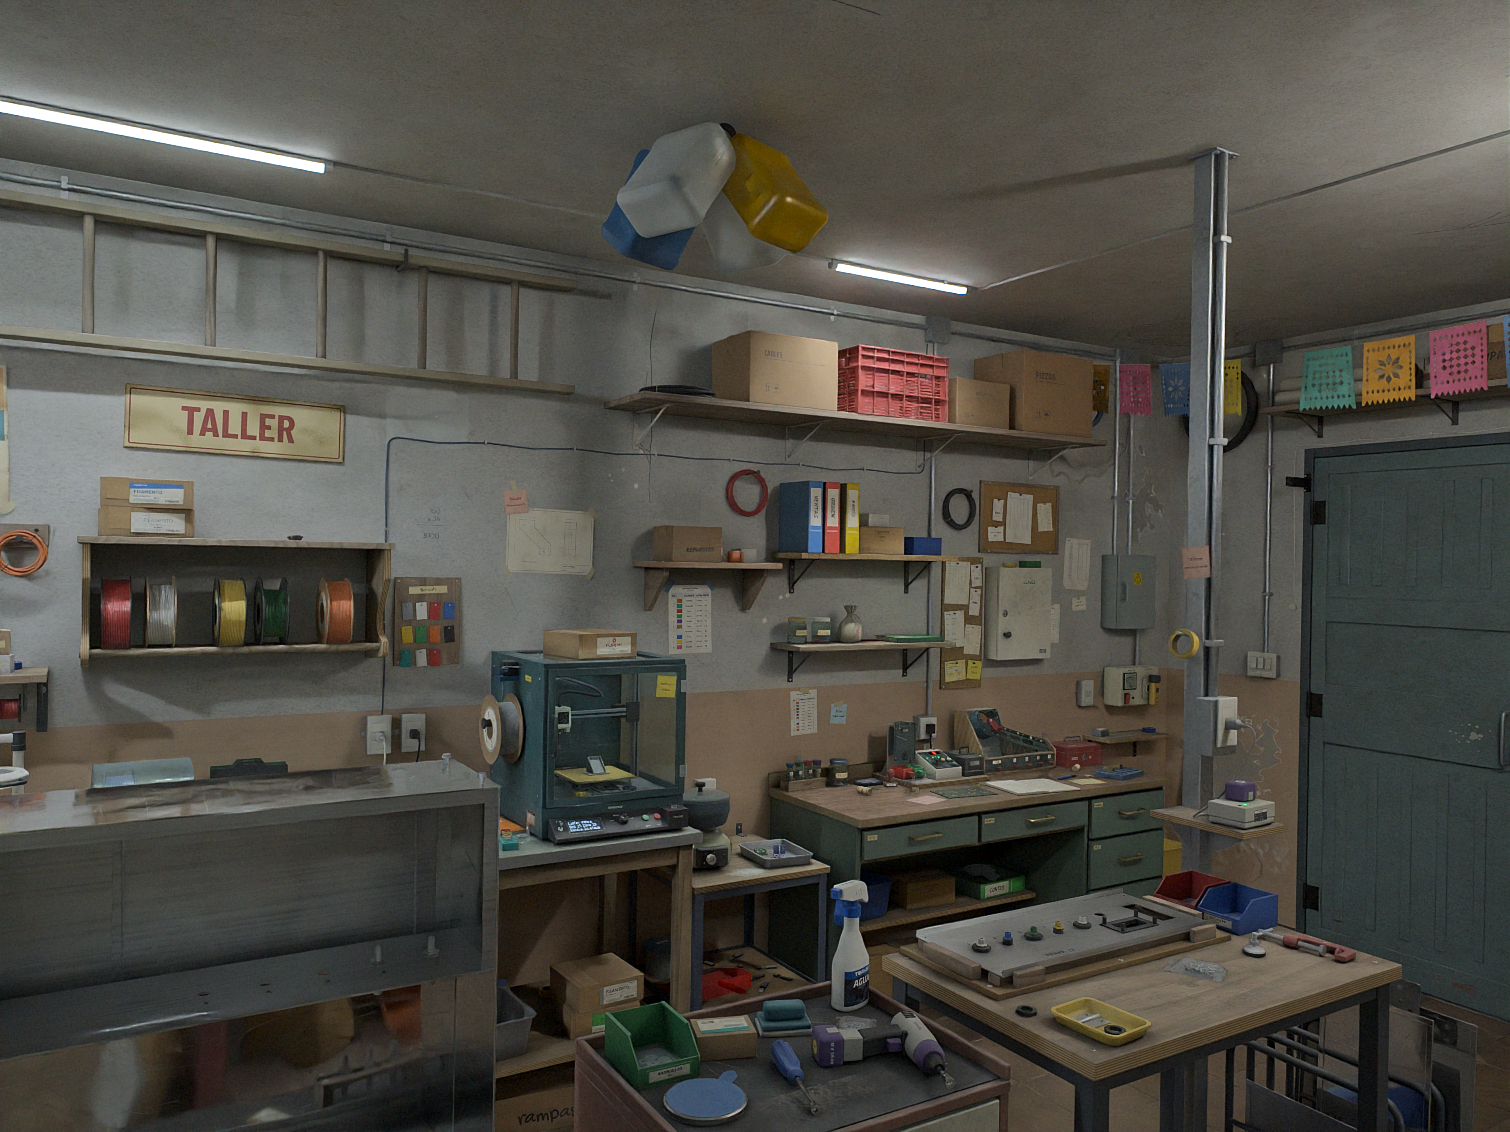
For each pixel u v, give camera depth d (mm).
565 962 3283
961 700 4490
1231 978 2091
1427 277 3674
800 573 4068
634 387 3706
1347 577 4434
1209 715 2554
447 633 3374
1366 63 2140
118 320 2919
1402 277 3679
